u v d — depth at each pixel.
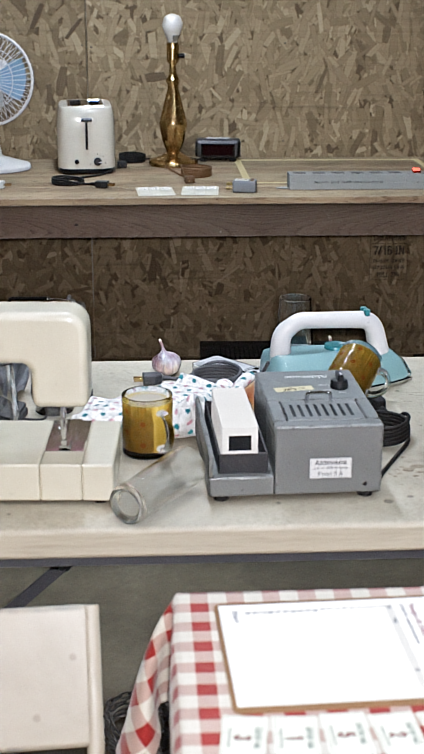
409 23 3.770
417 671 1.321
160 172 3.566
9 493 1.740
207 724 1.236
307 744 1.203
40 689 1.467
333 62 3.795
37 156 3.838
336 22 3.757
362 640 1.382
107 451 1.773
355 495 1.779
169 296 4.005
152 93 3.795
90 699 1.472
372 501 1.759
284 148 3.872
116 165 3.691
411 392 2.211
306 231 3.239
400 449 1.931
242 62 3.780
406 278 4.029
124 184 3.368
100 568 3.149
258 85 3.805
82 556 1.683
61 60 3.749
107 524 1.685
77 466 1.727
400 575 3.115
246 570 3.140
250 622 1.420
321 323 2.175
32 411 2.112
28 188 3.306
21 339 1.696
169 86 3.624
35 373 1.714
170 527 1.679
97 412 2.023
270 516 1.711
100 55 3.750
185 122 3.652
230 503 1.752
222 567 3.156
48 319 1.689
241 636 1.390
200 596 1.488
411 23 3.770
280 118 3.841
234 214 3.214
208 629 1.414
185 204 3.187
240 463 1.750
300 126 3.853
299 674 1.315
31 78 3.491
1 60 3.448
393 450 1.945
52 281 3.968
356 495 1.779
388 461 1.902
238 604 1.463
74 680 1.473
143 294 3.998
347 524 1.691
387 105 3.846
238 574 3.119
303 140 3.867
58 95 3.782
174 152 3.678
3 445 1.795
